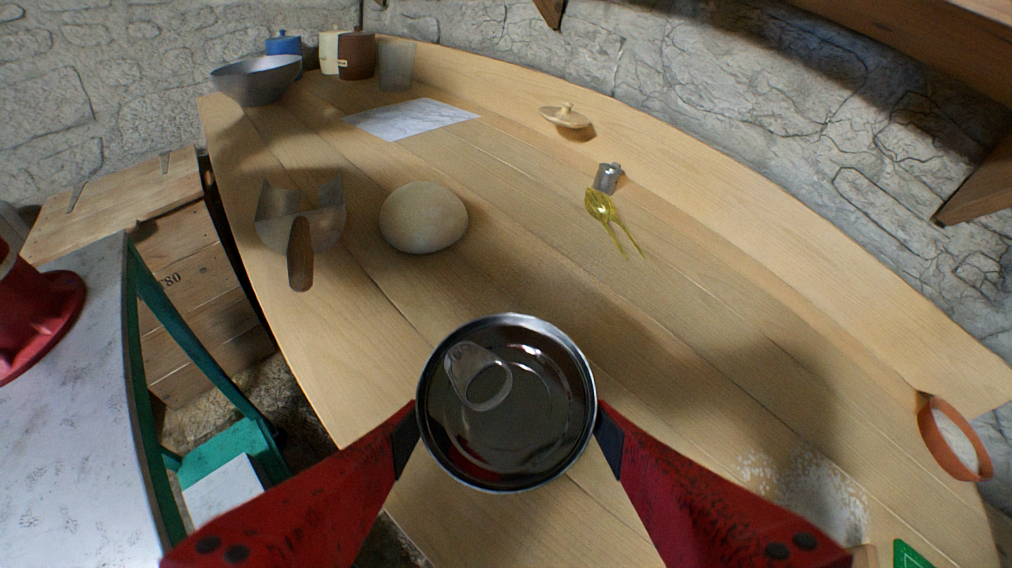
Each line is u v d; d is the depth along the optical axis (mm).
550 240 470
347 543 64
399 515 208
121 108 639
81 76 507
